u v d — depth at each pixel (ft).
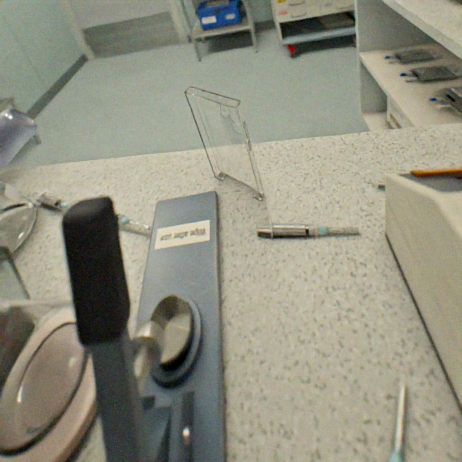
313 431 0.666
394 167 1.176
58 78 8.488
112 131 6.157
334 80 5.900
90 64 9.620
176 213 1.184
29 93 7.392
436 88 3.079
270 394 0.730
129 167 1.521
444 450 0.607
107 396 0.540
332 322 0.818
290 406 0.706
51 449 0.701
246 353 0.804
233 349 0.818
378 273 0.890
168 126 5.864
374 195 1.098
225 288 0.949
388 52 3.840
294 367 0.760
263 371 0.767
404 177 0.757
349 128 4.735
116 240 0.582
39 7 8.278
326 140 1.374
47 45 8.306
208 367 0.771
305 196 1.158
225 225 1.132
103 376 0.544
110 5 8.906
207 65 7.688
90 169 1.577
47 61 8.192
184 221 1.146
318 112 5.217
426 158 1.178
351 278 0.895
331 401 0.698
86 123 6.650
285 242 1.028
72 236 0.554
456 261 0.525
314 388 0.721
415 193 0.647
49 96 7.992
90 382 0.789
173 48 9.167
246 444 0.673
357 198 1.103
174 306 0.900
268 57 7.308
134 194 1.363
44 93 7.864
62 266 1.143
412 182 0.699
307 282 0.912
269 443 0.666
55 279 1.105
